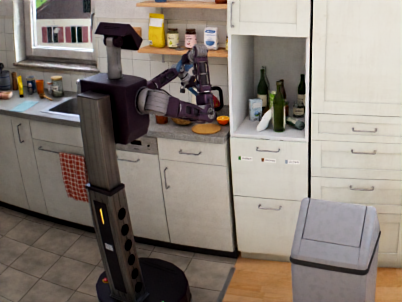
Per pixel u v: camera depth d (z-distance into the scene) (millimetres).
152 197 2664
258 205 2674
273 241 2716
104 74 1962
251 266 2730
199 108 2115
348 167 2631
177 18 3083
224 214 2669
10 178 2688
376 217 2019
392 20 2490
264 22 2501
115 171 1822
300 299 1949
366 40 2509
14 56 3147
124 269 1830
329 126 2591
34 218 2789
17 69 3160
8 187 2703
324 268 1884
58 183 2674
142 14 3081
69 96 3048
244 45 2835
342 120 2576
